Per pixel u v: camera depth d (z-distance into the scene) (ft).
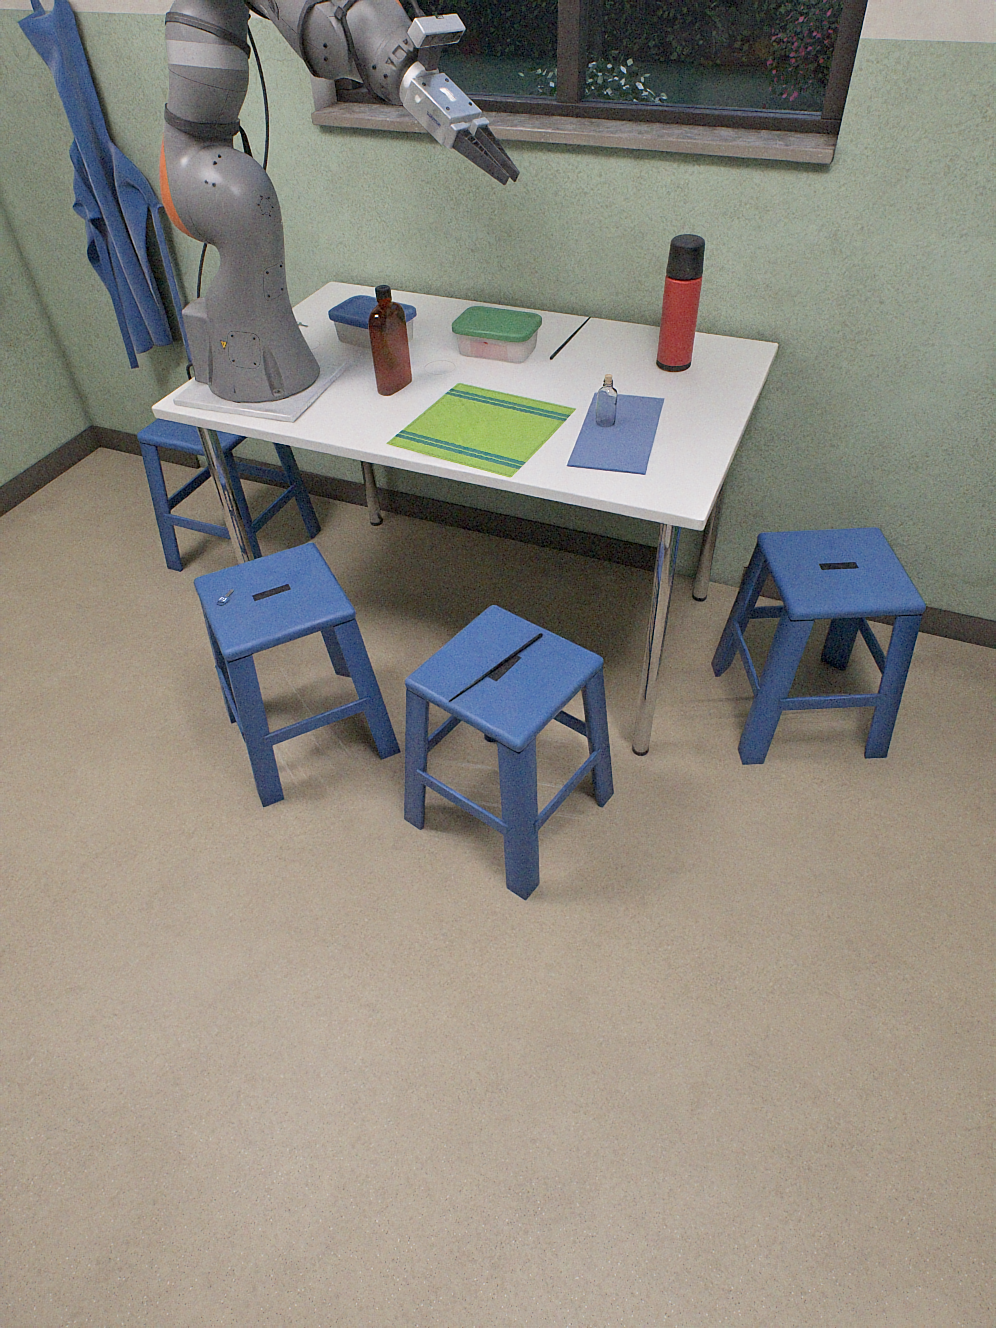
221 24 4.660
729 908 5.689
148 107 7.140
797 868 5.891
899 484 6.782
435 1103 4.867
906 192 5.478
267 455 9.340
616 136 5.842
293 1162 4.670
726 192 5.880
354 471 8.993
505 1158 4.655
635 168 6.003
